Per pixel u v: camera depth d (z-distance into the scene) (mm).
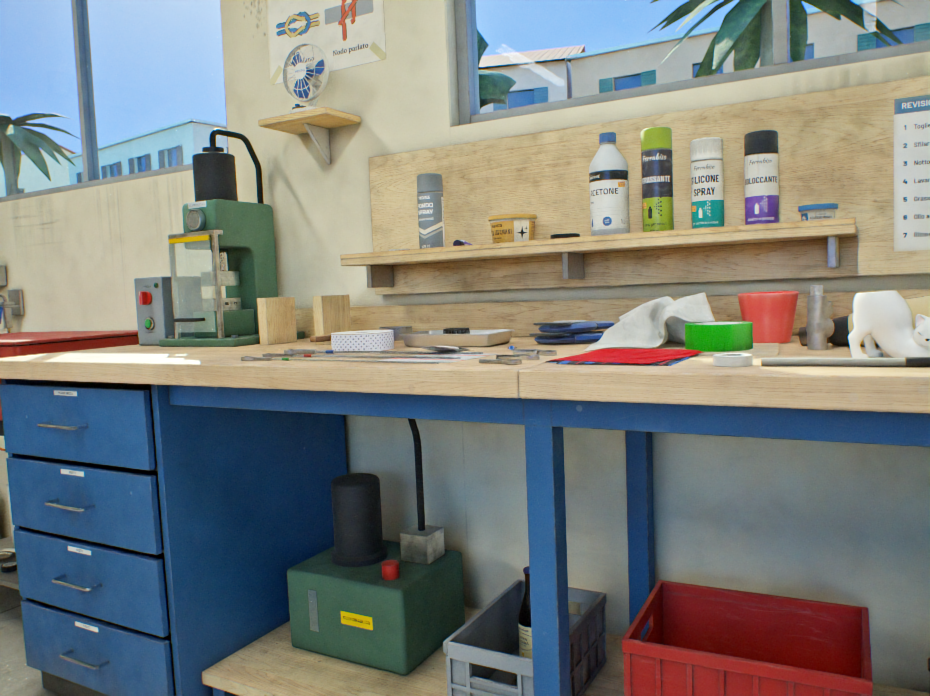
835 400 945
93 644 1800
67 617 1842
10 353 2130
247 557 1862
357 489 1810
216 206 2037
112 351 2012
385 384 1281
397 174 2034
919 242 1462
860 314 1086
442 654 1774
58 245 2823
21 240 2936
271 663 1762
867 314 1078
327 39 2132
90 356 1854
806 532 1635
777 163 1502
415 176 2007
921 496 1521
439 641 1796
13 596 2664
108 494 1715
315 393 1449
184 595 1693
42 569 1876
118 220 2642
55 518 1827
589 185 1689
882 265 1498
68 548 1811
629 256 1746
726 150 1621
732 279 1640
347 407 1415
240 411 1841
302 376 1370
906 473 1530
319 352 1619
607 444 1839
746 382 996
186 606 1697
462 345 1651
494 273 1920
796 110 1547
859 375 932
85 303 2775
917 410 902
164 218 2526
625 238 1598
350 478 1845
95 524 1750
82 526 1776
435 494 2097
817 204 1450
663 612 1599
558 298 1866
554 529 1230
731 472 1701
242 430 1847
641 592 1742
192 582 1712
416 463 1835
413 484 2130
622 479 1828
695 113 1645
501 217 1755
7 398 1881
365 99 2089
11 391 1869
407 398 1346
